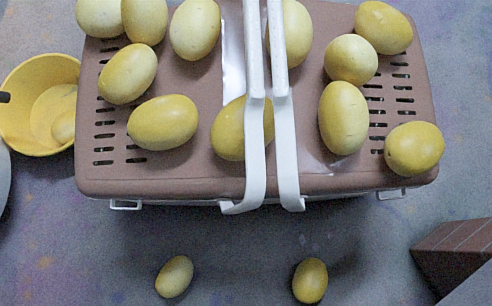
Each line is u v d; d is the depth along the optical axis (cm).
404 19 46.5
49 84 81.9
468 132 80.6
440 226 74.3
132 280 74.1
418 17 86.8
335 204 77.3
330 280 74.0
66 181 78.4
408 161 42.4
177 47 45.3
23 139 76.0
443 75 83.5
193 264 74.8
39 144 78.8
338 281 74.0
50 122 80.9
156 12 44.7
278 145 36.5
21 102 78.8
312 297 68.0
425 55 84.6
